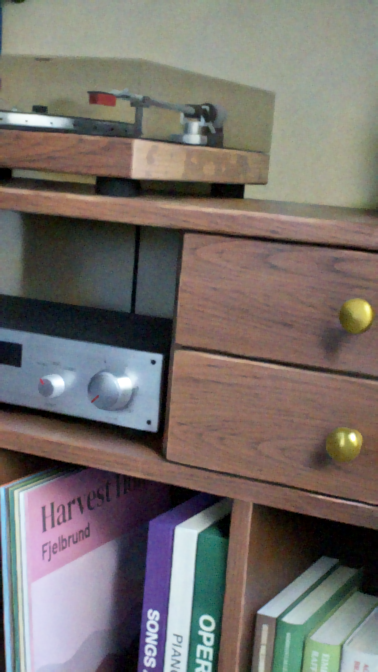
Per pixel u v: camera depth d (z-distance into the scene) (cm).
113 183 107.6
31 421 114.7
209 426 100.5
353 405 94.3
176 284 102.8
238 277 97.8
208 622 104.3
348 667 100.7
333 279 93.9
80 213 103.3
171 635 106.4
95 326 124.1
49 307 136.5
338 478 95.6
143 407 109.9
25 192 105.8
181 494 146.9
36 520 113.9
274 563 107.7
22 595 114.1
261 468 98.7
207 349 100.1
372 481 94.2
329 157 140.7
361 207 139.5
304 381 96.0
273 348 97.0
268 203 123.1
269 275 96.5
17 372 116.2
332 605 109.3
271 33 142.4
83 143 106.2
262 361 98.6
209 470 101.6
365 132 138.3
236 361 98.7
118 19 151.9
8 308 132.8
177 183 150.5
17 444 110.1
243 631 102.4
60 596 118.3
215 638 104.1
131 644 132.8
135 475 104.5
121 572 130.2
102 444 107.8
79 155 106.5
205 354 100.1
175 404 101.8
